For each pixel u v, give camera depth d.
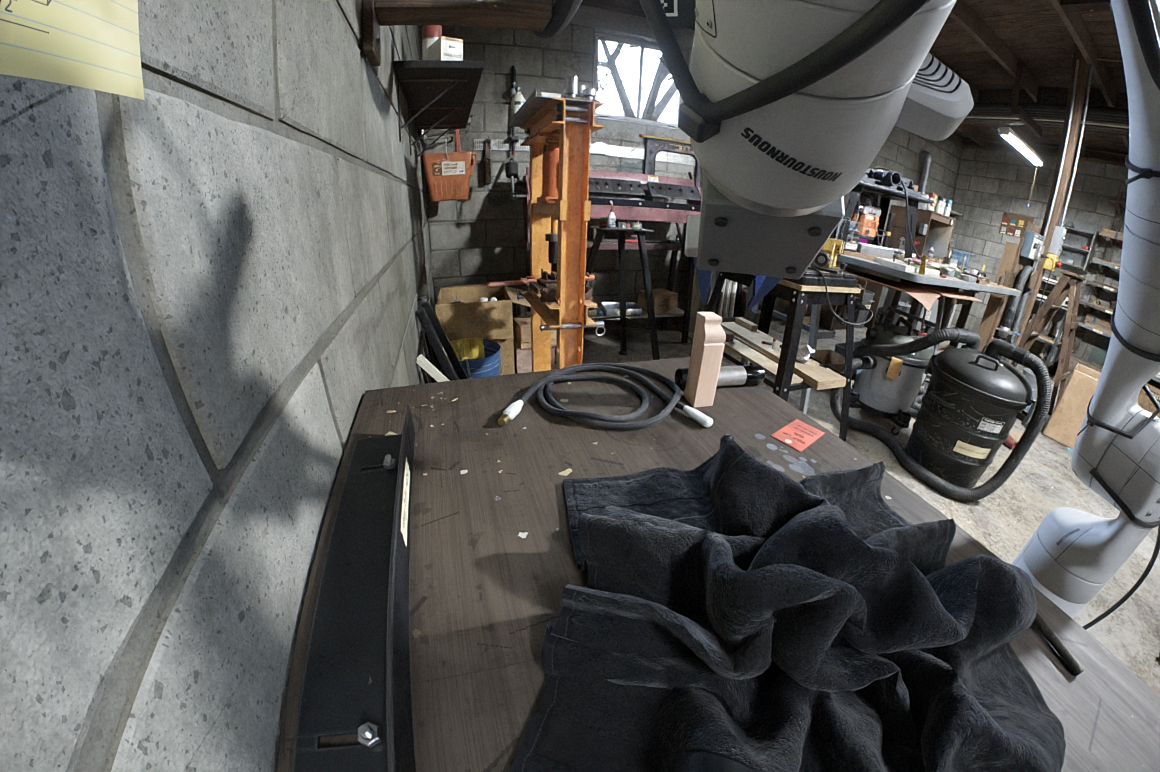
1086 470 0.227
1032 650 0.171
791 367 1.485
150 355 0.120
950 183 3.879
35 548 0.058
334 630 0.204
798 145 0.099
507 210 2.681
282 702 0.165
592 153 2.647
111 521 0.089
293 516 0.243
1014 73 1.650
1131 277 0.146
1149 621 0.682
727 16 0.075
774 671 0.191
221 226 0.175
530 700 0.184
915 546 0.240
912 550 0.241
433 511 0.311
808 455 0.396
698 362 0.464
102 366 0.093
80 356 0.083
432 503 0.319
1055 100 1.729
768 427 0.447
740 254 0.190
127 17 0.074
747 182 0.126
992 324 1.986
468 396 0.492
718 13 0.076
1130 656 0.614
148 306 0.123
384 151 0.761
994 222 3.558
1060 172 1.496
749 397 0.515
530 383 0.531
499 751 0.159
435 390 0.504
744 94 0.084
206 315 0.164
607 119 2.572
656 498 0.327
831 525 0.198
